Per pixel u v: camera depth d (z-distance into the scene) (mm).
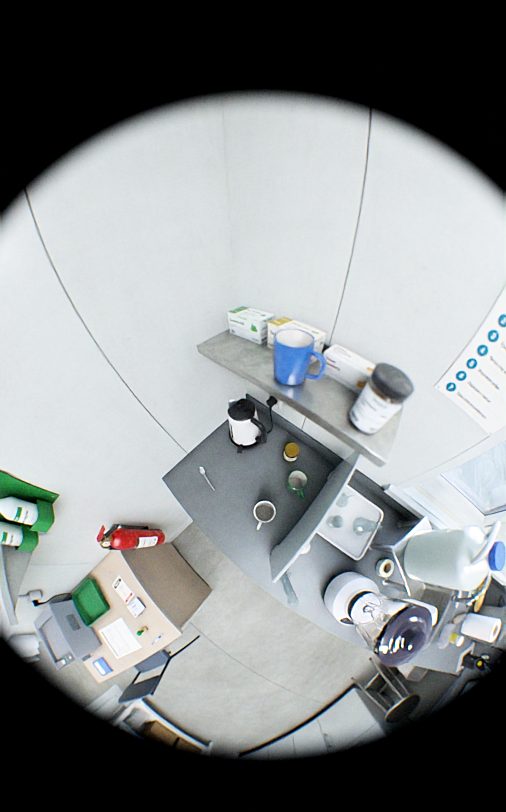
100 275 169
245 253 331
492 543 109
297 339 320
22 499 163
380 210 104
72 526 354
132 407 428
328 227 182
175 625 420
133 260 199
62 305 142
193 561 1145
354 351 360
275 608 918
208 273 354
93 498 420
